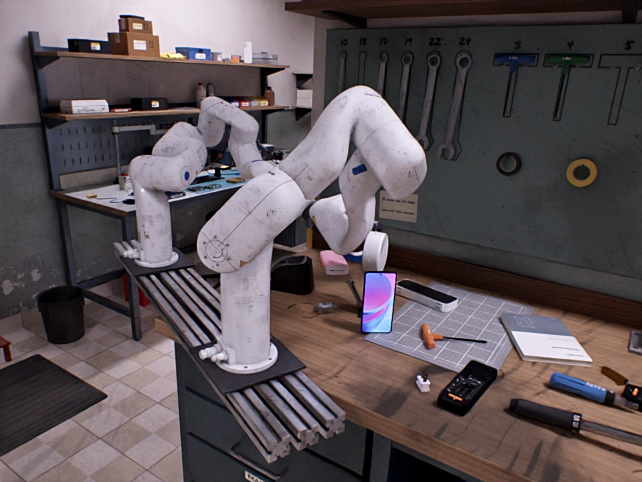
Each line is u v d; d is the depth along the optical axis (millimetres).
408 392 990
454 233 1504
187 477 1437
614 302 1297
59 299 2924
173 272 1429
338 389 991
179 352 1298
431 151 1478
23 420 2193
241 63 3628
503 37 1291
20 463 1963
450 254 1550
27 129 2760
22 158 2771
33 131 2789
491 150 1381
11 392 2378
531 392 1005
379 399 965
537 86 1276
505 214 1405
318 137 793
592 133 1235
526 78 1285
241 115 1531
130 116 2960
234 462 1281
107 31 3023
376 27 1494
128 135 3274
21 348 2759
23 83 2692
